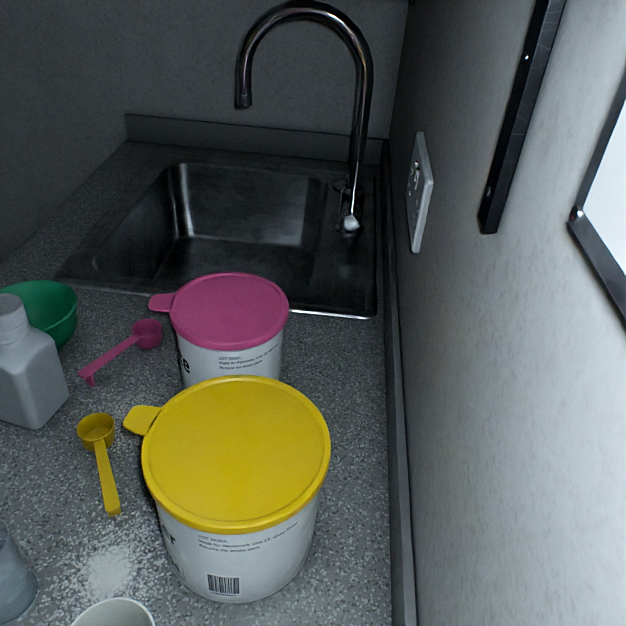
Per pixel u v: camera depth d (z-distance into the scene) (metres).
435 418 0.426
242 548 0.410
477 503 0.297
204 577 0.444
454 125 0.473
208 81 1.177
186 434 0.449
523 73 0.266
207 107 1.210
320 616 0.464
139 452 0.584
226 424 0.460
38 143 1.296
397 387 0.602
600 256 0.166
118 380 0.664
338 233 0.979
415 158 0.650
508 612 0.238
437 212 0.511
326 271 0.879
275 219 1.234
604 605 0.164
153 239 1.119
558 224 0.227
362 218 1.030
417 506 0.461
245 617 0.460
